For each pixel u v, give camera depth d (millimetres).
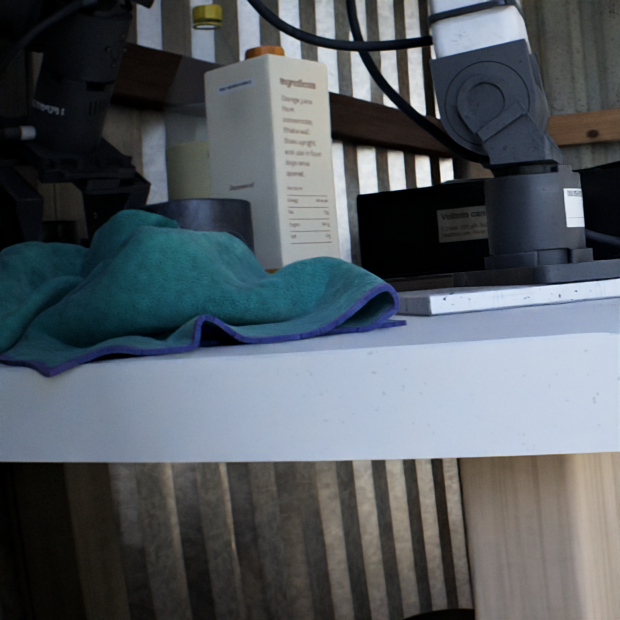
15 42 665
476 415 361
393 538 1899
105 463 1061
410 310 640
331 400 373
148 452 393
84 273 525
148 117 1348
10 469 1017
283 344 437
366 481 1843
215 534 1384
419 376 365
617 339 349
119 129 1263
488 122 682
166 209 705
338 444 373
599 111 2274
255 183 818
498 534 394
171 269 472
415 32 2205
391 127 1938
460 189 1018
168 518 1290
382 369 369
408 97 2132
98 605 1019
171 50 1377
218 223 715
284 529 1593
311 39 730
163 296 465
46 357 428
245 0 1592
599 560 406
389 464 1960
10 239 746
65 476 1001
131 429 394
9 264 487
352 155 1880
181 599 1330
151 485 1265
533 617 391
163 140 1355
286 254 813
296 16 1720
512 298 613
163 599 1258
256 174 817
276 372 378
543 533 390
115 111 1257
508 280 668
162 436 391
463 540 2214
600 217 988
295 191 828
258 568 1480
